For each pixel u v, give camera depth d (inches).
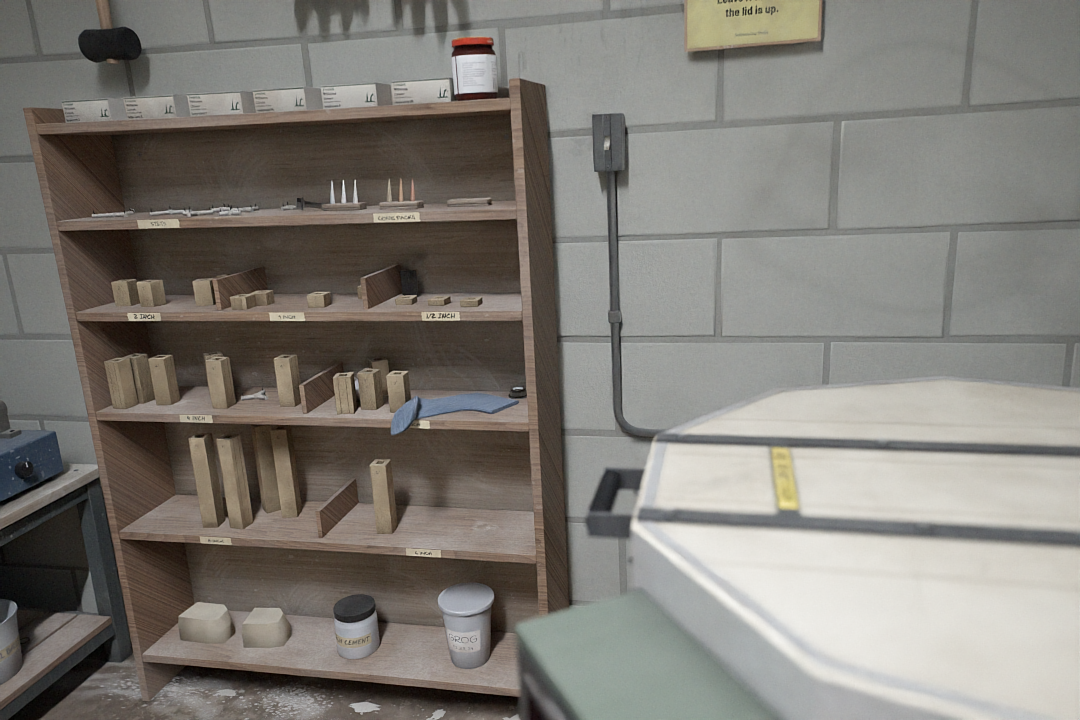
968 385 42.44
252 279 67.69
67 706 74.87
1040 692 19.72
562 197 62.81
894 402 40.40
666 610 27.55
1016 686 19.95
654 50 58.70
